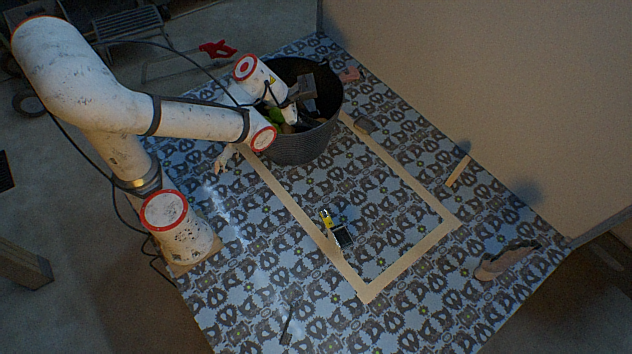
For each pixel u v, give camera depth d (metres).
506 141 1.115
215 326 0.964
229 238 1.095
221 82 1.436
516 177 1.157
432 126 1.346
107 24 2.342
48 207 1.896
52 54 0.568
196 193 1.173
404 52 1.271
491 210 1.168
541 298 1.714
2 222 1.844
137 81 2.391
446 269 1.062
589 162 0.932
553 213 1.112
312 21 2.768
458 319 0.989
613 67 0.776
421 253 1.085
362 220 1.138
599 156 0.903
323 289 1.023
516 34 0.913
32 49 0.580
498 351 1.588
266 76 0.930
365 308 0.998
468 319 0.990
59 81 0.550
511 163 1.144
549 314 1.676
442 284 1.038
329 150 1.276
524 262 1.079
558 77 0.884
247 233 1.105
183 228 0.906
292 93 1.013
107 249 1.786
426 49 1.182
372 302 1.007
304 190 1.189
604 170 0.911
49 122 2.194
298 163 1.214
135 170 0.874
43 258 1.705
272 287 1.022
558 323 1.655
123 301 1.658
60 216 1.871
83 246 1.790
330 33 1.576
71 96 0.553
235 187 1.188
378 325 0.976
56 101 0.556
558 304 1.701
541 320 1.661
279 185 1.196
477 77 1.078
